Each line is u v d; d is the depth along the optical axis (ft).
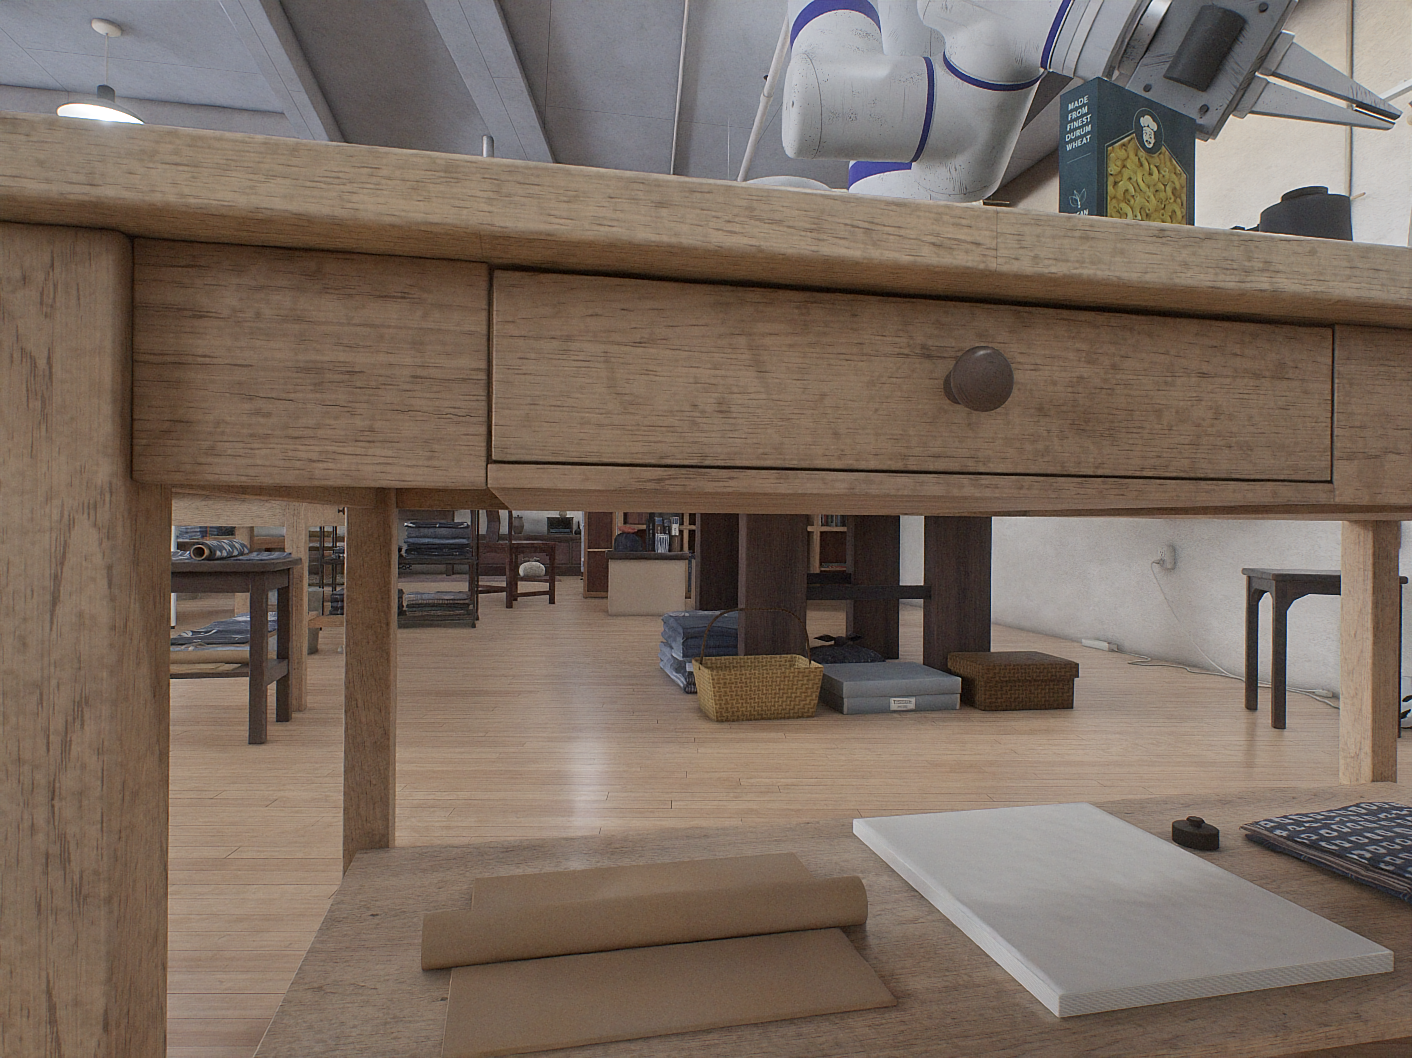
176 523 8.975
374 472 1.305
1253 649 9.769
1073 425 1.558
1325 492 1.676
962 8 2.554
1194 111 2.408
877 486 1.478
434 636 15.279
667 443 1.400
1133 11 2.353
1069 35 2.442
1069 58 2.495
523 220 1.222
